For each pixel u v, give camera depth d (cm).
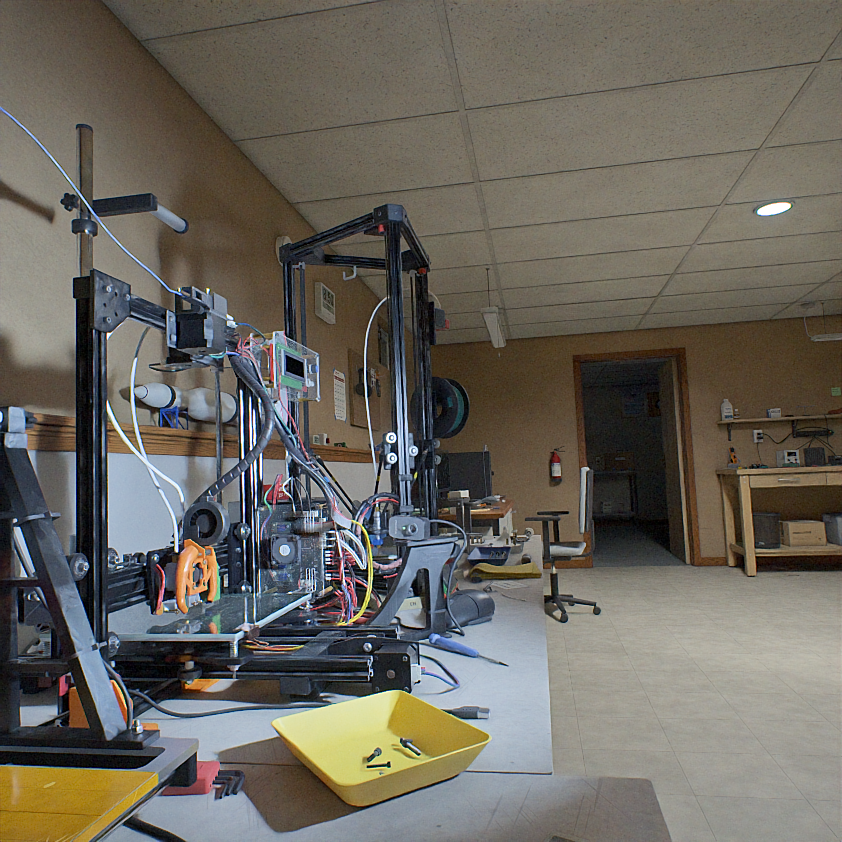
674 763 214.7
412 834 42.1
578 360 651.3
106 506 61.7
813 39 208.6
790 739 229.3
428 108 238.7
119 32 186.2
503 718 61.1
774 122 259.0
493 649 84.8
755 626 386.7
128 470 154.8
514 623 98.7
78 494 60.4
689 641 360.3
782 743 226.3
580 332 647.2
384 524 130.1
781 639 356.6
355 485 346.2
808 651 332.4
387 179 294.6
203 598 78.2
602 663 326.9
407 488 115.5
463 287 472.1
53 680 77.0
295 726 56.0
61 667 46.7
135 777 40.6
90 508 60.1
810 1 191.2
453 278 449.2
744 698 270.6
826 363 612.6
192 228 221.1
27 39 150.9
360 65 212.1
